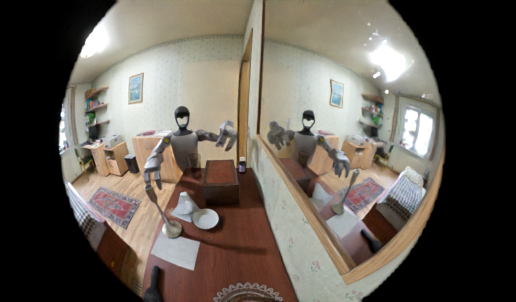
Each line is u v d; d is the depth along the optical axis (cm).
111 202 79.9
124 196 107.9
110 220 52.7
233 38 157.8
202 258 24.6
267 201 48.4
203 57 161.1
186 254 24.2
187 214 42.2
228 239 34.4
